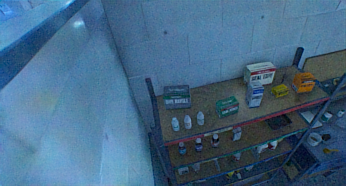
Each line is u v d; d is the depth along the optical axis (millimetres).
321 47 1231
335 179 1897
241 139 1236
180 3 867
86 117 424
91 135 427
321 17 1053
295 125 1235
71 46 413
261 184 2010
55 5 436
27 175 203
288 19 1023
